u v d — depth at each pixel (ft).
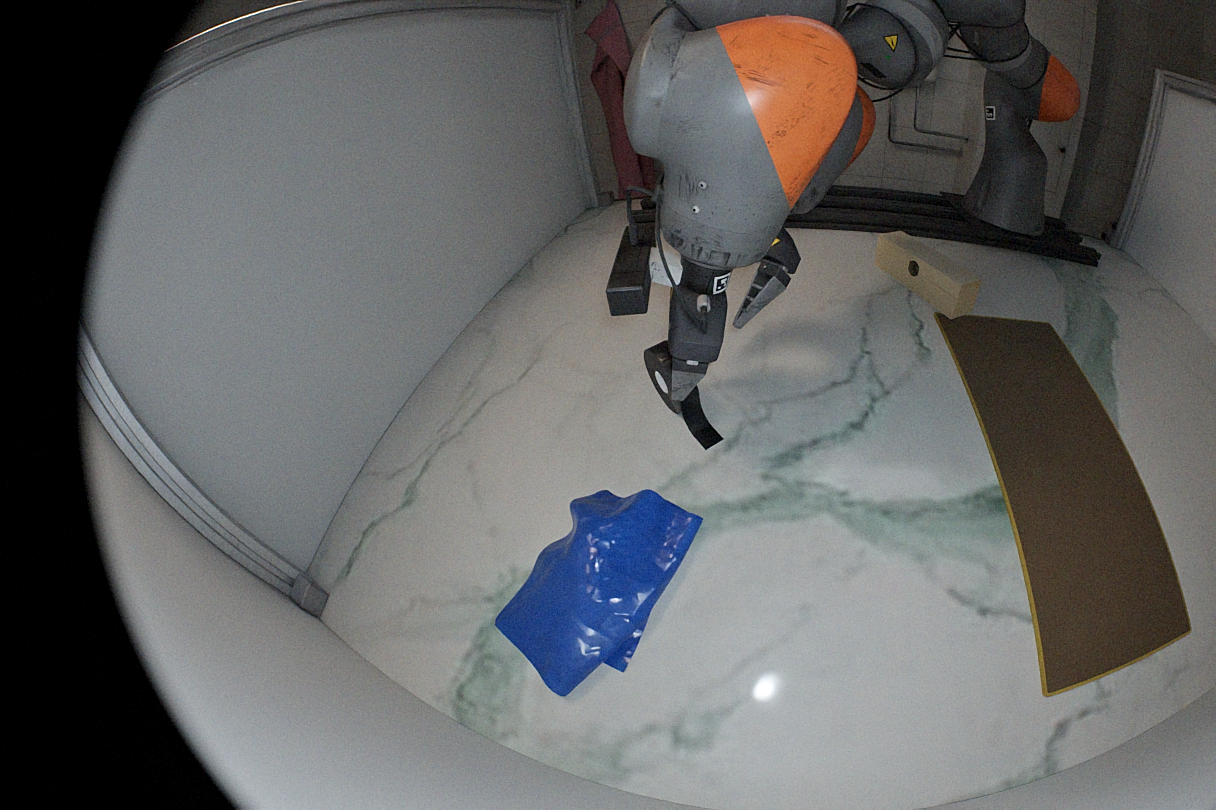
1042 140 3.716
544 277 2.498
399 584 0.973
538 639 0.887
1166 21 1.742
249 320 0.714
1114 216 4.564
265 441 0.803
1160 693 0.478
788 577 1.058
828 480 1.291
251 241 0.660
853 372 1.661
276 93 0.524
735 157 0.744
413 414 1.600
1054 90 1.609
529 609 0.945
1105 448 1.218
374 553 1.045
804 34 0.594
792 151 0.751
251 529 0.663
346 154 1.032
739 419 1.508
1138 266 2.575
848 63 0.637
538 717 0.736
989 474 1.238
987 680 0.744
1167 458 1.117
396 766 0.260
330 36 0.637
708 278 1.088
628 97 0.697
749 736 0.730
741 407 1.552
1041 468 1.208
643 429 1.493
